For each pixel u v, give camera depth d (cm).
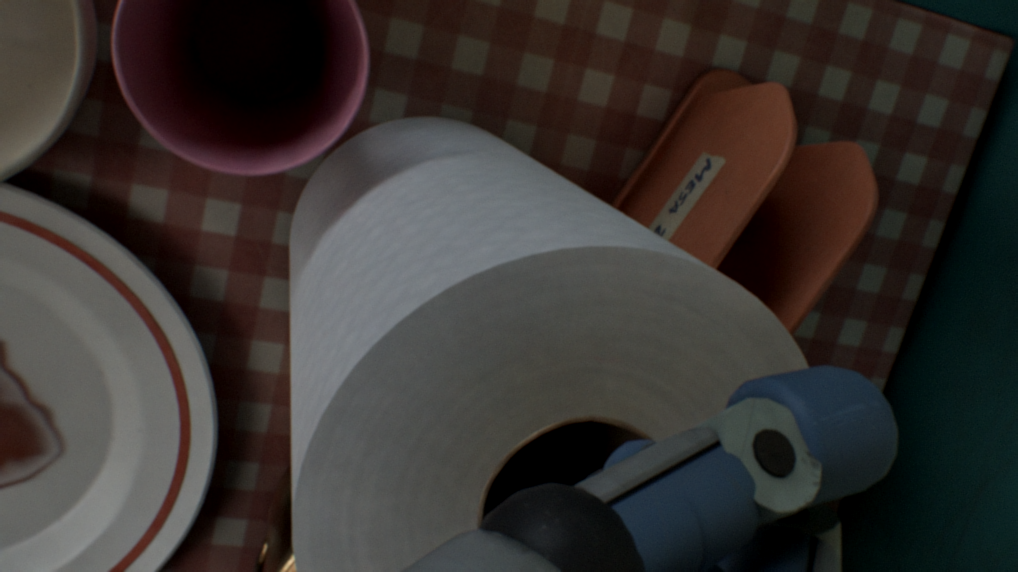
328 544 18.2
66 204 36.5
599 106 41.0
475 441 18.3
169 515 39.5
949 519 46.2
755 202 33.3
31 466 38.8
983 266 47.0
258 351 40.3
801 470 10.2
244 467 41.7
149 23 27.7
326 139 27.1
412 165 28.5
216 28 35.8
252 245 38.9
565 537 8.5
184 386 38.0
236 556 42.9
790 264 37.4
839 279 47.0
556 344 18.1
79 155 36.1
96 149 36.2
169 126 26.8
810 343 47.7
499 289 17.5
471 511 18.8
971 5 51.1
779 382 11.0
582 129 41.1
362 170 31.3
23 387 37.7
